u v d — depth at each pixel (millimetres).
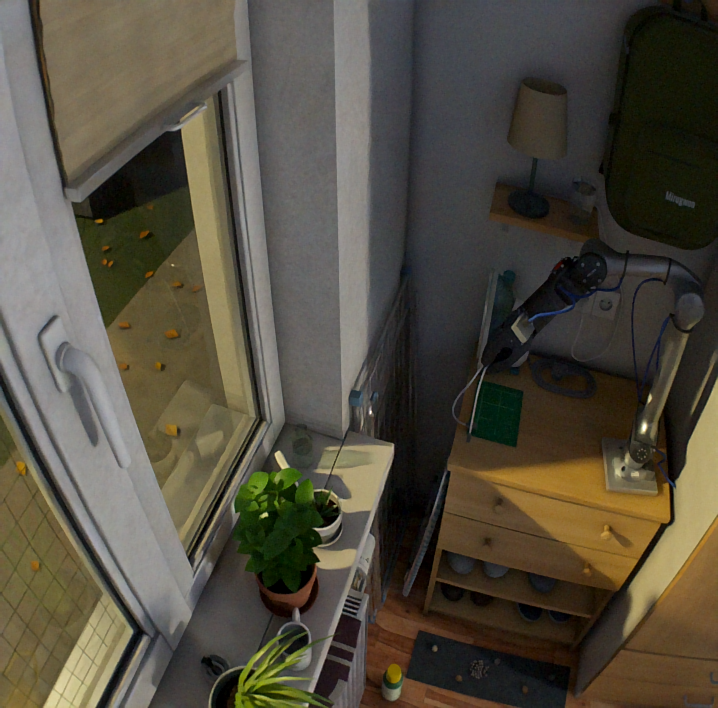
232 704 754
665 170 934
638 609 1259
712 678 1230
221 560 1026
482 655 1728
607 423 1383
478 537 1462
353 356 1190
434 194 1426
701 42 800
